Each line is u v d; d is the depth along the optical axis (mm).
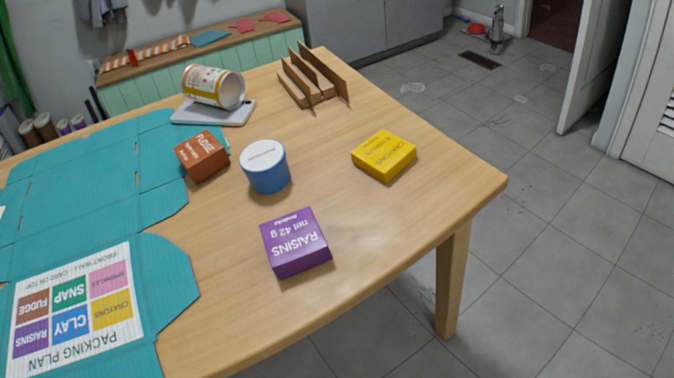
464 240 514
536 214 1188
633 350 647
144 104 1298
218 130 493
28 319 110
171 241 291
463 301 872
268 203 374
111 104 1163
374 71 2234
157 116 506
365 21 2117
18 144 853
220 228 326
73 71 1197
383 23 2227
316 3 1830
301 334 238
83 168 347
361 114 565
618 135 1406
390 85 2075
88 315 161
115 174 358
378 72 2223
